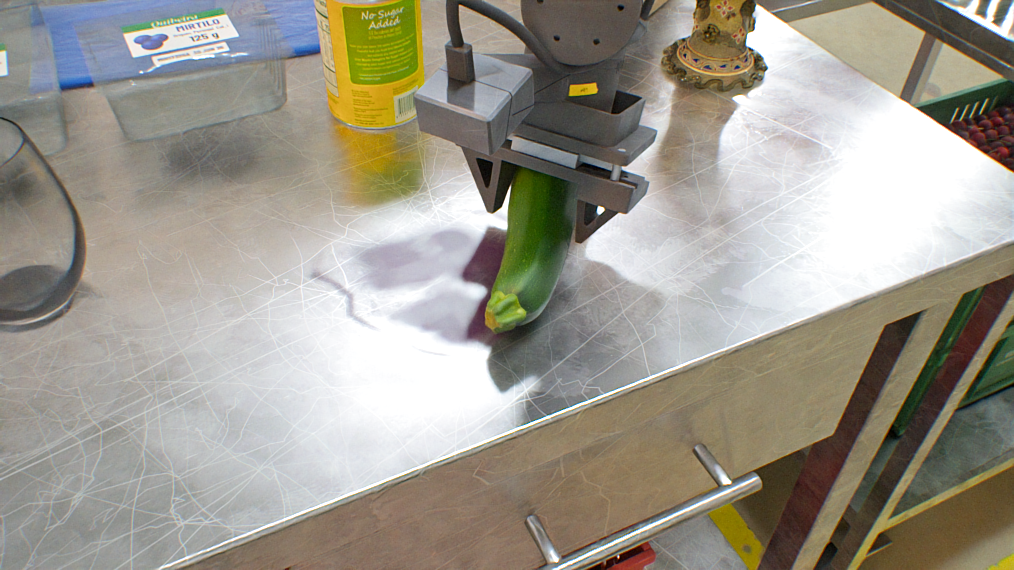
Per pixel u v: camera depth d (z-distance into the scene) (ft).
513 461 1.515
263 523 1.329
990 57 2.467
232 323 1.635
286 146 2.062
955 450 3.947
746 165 2.049
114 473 1.389
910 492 3.777
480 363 1.576
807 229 1.880
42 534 1.309
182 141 2.067
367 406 1.498
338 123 2.139
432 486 1.448
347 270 1.750
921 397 3.836
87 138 2.066
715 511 4.580
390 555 1.609
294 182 1.960
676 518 1.760
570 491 1.770
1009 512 4.624
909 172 2.042
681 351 1.609
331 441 1.443
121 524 1.323
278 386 1.526
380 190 1.946
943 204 1.955
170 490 1.368
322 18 1.968
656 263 1.787
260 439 1.443
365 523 1.428
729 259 1.802
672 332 1.645
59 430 1.448
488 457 1.469
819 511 2.779
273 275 1.734
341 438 1.448
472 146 1.307
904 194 1.979
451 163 2.028
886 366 2.308
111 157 2.012
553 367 1.573
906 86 5.962
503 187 1.786
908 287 1.777
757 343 1.643
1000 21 2.619
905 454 3.243
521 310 1.557
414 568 1.682
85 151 2.027
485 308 1.678
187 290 1.697
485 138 1.278
